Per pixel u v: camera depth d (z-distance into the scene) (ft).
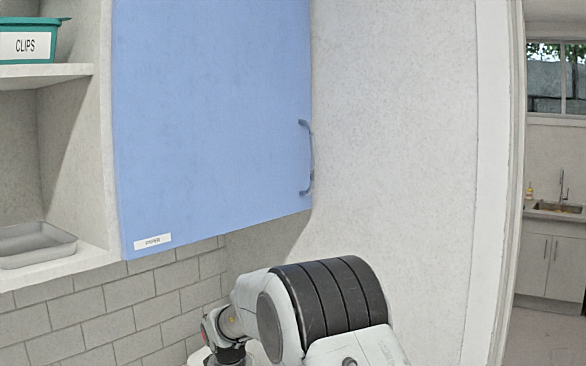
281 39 3.128
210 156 2.725
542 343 10.419
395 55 3.082
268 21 3.004
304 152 3.453
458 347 3.081
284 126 3.243
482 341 2.925
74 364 3.092
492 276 2.840
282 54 3.152
